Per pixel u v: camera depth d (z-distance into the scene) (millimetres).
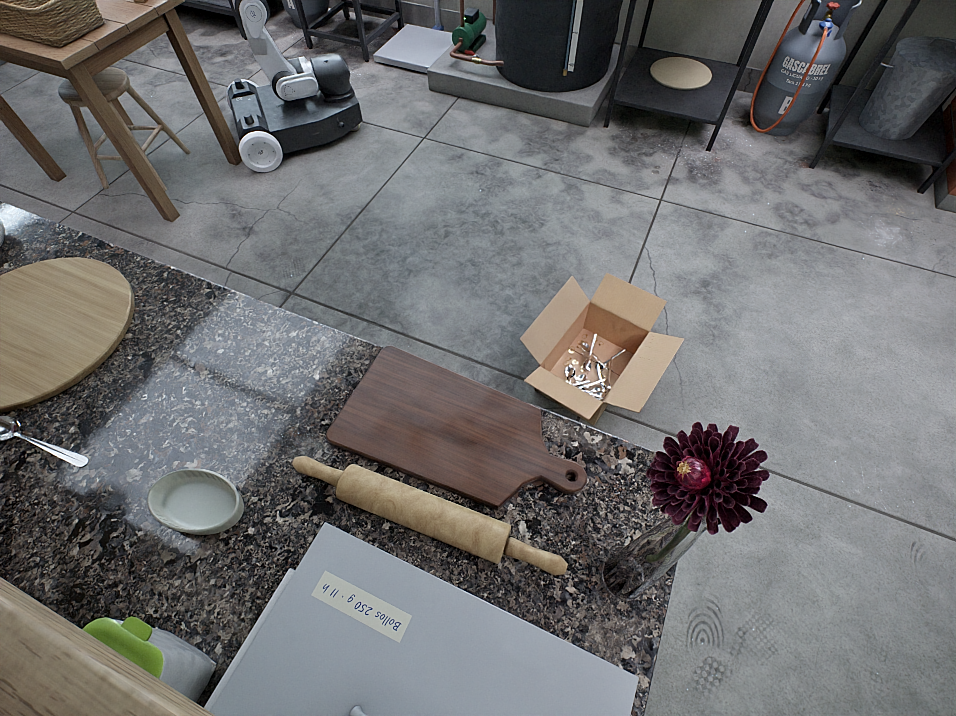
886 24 2474
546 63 2629
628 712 526
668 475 391
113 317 924
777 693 1334
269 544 712
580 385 1838
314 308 2087
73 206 2468
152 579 689
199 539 717
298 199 2472
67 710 162
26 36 1802
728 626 1422
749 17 2678
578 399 1609
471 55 2990
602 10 2460
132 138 2337
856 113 2531
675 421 1777
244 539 716
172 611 666
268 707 533
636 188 2481
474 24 2927
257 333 919
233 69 3177
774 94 2543
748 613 1439
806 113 2573
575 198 2446
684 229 2316
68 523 733
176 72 3169
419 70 3097
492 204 2431
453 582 681
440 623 575
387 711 530
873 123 2409
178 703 170
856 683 1343
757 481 353
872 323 2002
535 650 559
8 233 1077
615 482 755
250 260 2246
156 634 590
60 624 185
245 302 961
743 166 2564
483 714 527
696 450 385
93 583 687
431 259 2233
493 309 2070
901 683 1342
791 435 1742
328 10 3619
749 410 1797
